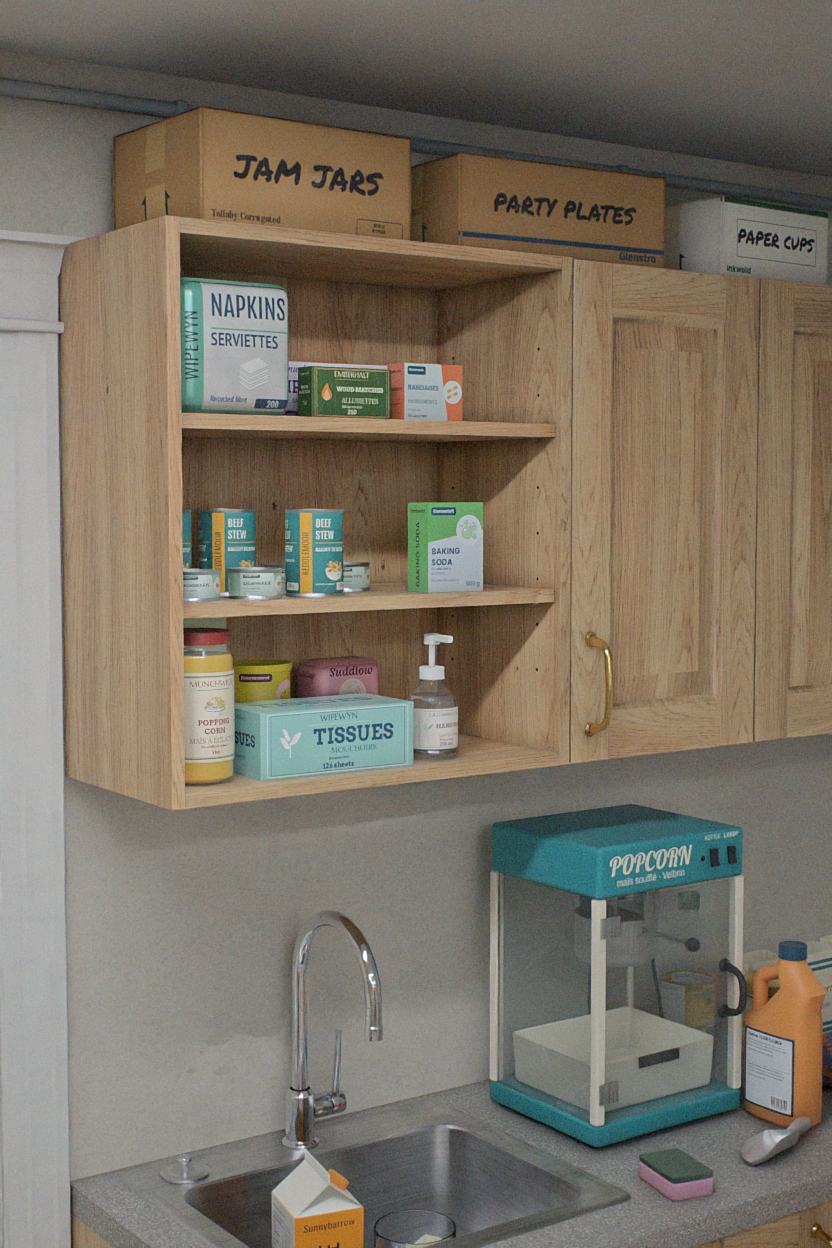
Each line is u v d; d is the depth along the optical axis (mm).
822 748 3204
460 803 2728
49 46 2217
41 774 2302
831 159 2963
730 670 2600
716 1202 2304
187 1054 2473
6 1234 2320
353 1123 2587
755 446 2603
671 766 2986
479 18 2087
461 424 2301
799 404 2661
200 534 2251
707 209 2607
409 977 2691
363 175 2225
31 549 2276
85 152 2304
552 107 2566
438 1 2015
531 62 2299
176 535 2056
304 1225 2209
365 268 2358
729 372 2563
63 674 2317
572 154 2781
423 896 2697
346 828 2607
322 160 2186
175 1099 2466
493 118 2640
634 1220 2247
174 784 2073
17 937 2301
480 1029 2778
